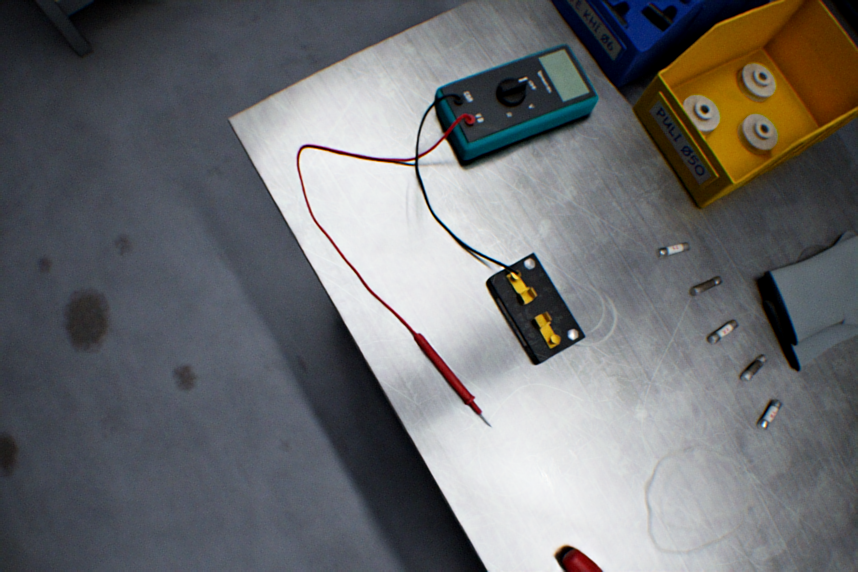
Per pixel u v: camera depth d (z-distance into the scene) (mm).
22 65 1514
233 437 1402
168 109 1493
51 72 1509
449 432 548
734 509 540
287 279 1443
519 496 542
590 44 582
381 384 553
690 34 533
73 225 1459
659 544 537
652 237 569
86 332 1429
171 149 1480
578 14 566
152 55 1512
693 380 554
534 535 538
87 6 1533
